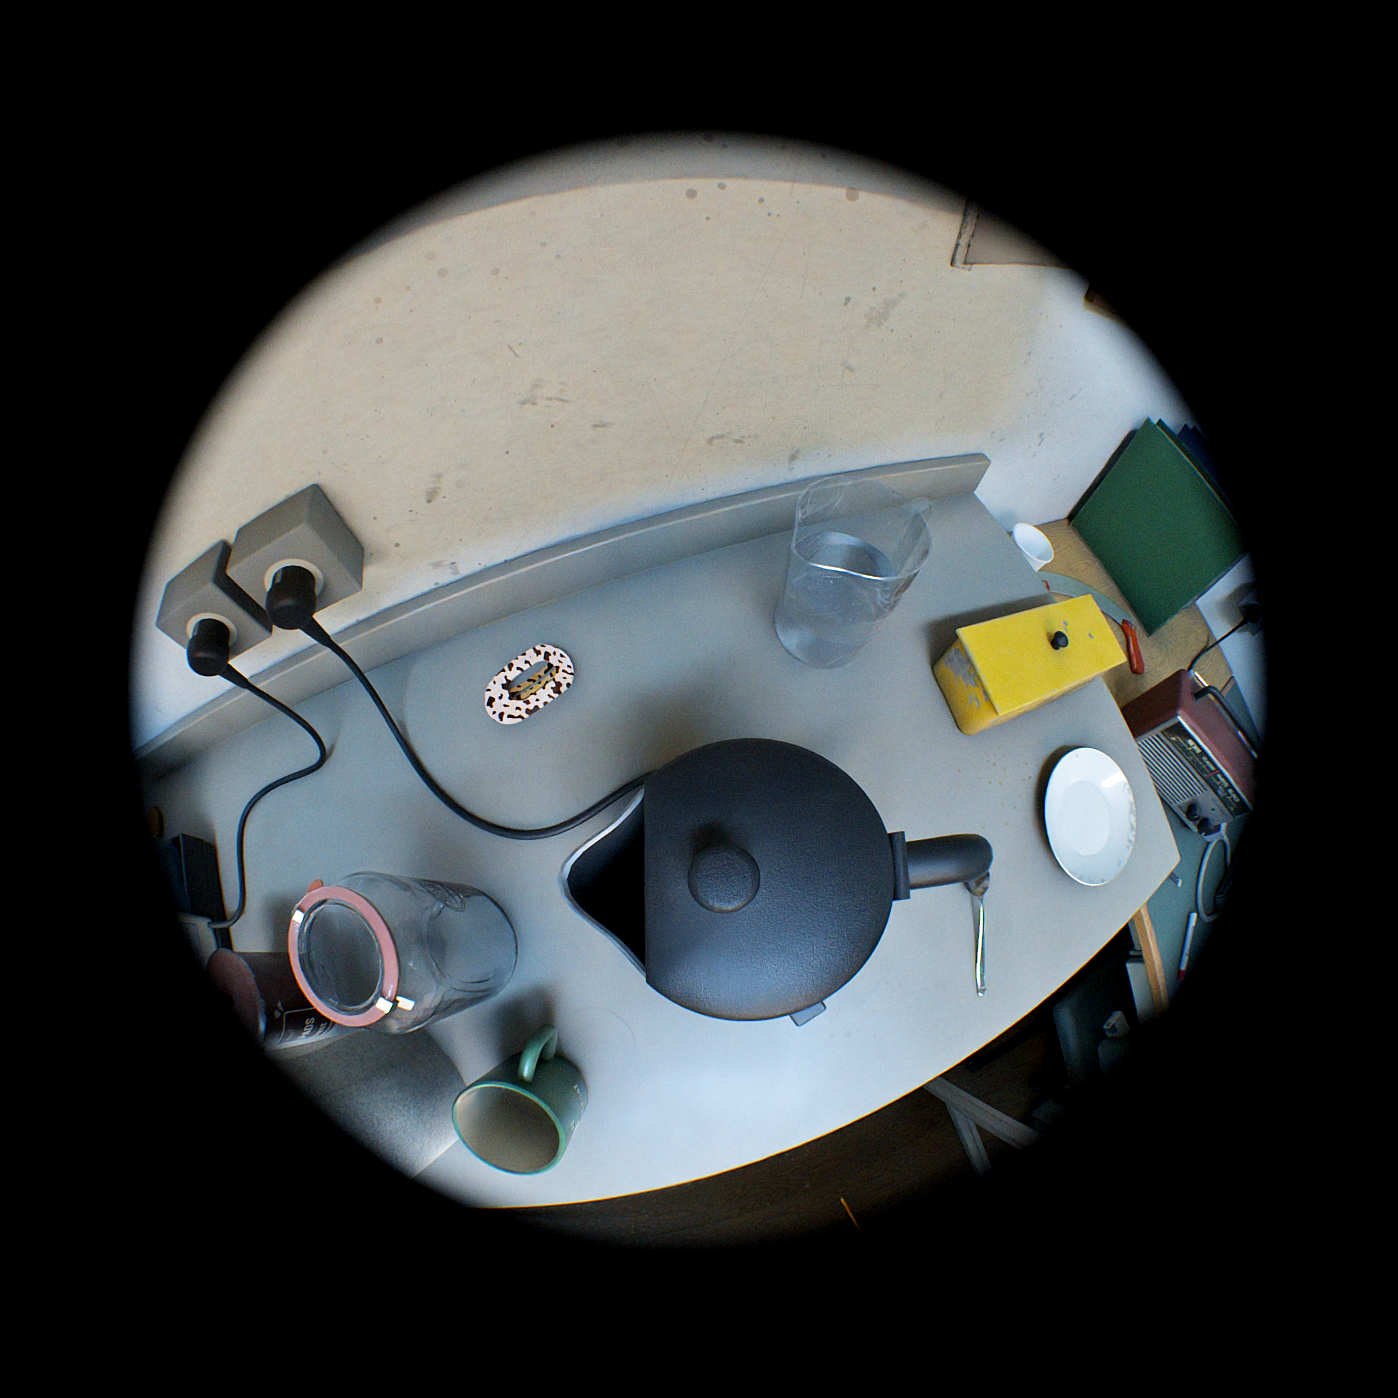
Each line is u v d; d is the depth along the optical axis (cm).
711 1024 32.2
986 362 37.2
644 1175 25.9
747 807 17.9
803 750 19.4
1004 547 52.2
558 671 42.1
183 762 38.0
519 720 40.2
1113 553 68.9
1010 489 62.3
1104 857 35.9
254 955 24.3
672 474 41.0
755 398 36.0
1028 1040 97.1
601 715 42.5
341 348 18.7
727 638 45.8
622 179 16.3
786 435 41.0
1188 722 42.9
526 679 43.8
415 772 39.9
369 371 21.2
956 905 35.8
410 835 37.5
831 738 42.0
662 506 44.3
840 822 17.8
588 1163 26.2
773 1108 29.0
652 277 23.5
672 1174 26.0
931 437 46.8
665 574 48.7
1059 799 38.7
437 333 21.4
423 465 29.7
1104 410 48.3
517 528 39.6
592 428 33.5
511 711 40.5
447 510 34.4
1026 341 34.8
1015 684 36.4
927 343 34.0
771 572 49.0
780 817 17.7
